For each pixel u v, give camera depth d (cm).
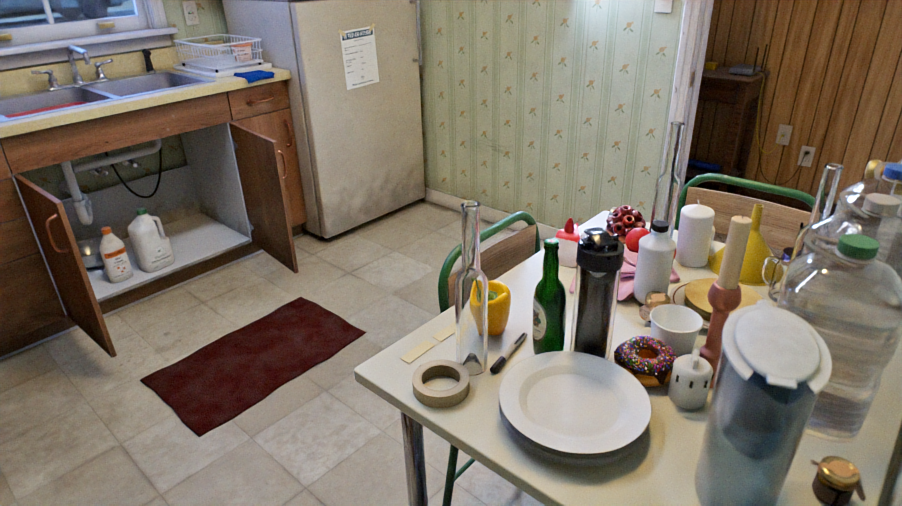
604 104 261.3
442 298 122.4
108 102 228.3
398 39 306.9
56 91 251.2
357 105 299.6
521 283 127.0
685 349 101.7
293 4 258.4
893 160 298.8
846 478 72.3
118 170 292.0
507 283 127.2
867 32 286.9
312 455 182.7
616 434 82.4
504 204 324.1
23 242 219.1
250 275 286.5
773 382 60.2
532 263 134.9
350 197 314.6
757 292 117.7
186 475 176.6
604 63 254.2
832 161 318.2
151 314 257.5
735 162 354.0
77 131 221.9
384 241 316.0
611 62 251.9
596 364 96.2
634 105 251.9
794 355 63.6
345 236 322.9
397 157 332.0
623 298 117.4
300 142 294.7
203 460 181.8
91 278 264.0
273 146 238.6
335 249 309.2
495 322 106.3
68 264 204.0
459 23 299.7
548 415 87.5
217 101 260.2
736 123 313.5
